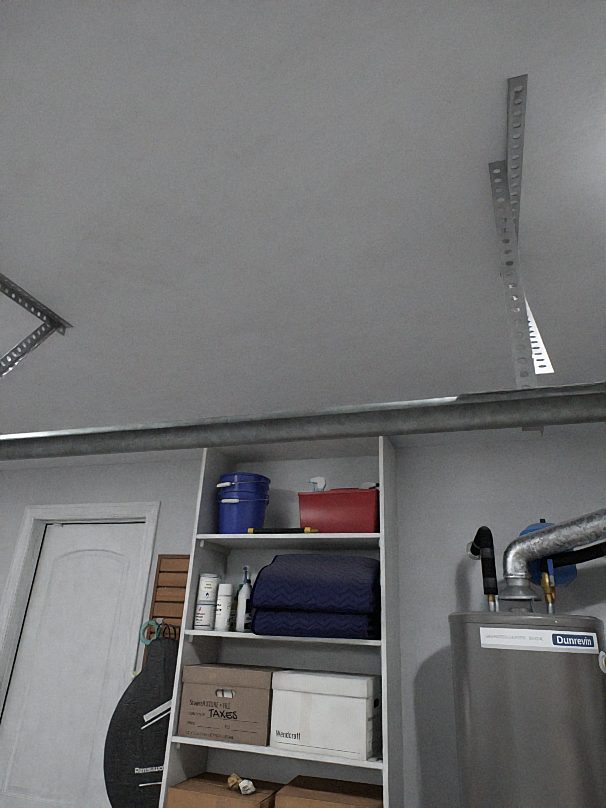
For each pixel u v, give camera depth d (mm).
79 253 1410
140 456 3127
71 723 2839
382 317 1626
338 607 2079
